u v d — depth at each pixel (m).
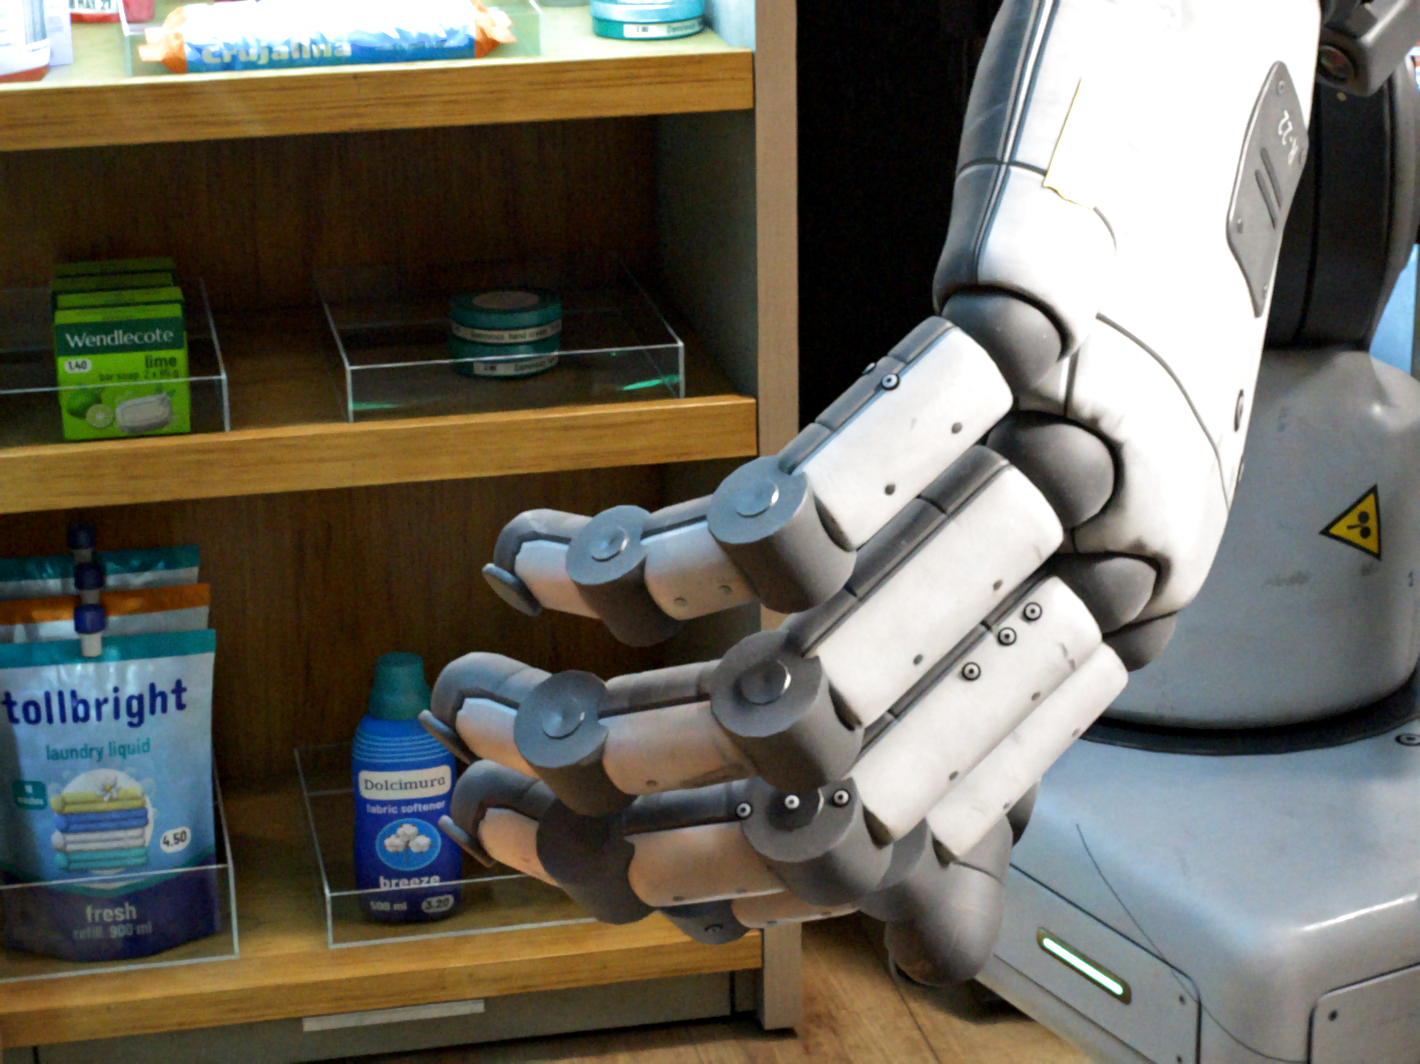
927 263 2.568
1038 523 0.579
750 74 2.342
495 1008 2.575
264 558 2.802
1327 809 1.036
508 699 0.595
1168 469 0.594
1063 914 1.029
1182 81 0.604
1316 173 1.042
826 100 2.858
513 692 0.596
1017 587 0.599
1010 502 0.577
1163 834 1.019
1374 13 0.752
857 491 0.559
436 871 2.568
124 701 2.480
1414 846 1.009
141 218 2.688
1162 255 0.591
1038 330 0.565
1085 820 1.033
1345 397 1.087
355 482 2.377
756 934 2.563
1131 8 0.595
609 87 2.324
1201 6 0.606
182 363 2.375
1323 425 1.084
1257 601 1.076
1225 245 0.610
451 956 2.532
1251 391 0.641
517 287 2.568
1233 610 1.076
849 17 2.753
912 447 0.561
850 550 0.566
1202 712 1.084
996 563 0.578
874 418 0.561
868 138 2.722
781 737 0.570
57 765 2.477
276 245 2.718
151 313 2.376
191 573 2.679
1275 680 1.081
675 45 2.418
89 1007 2.465
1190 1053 0.982
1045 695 0.605
